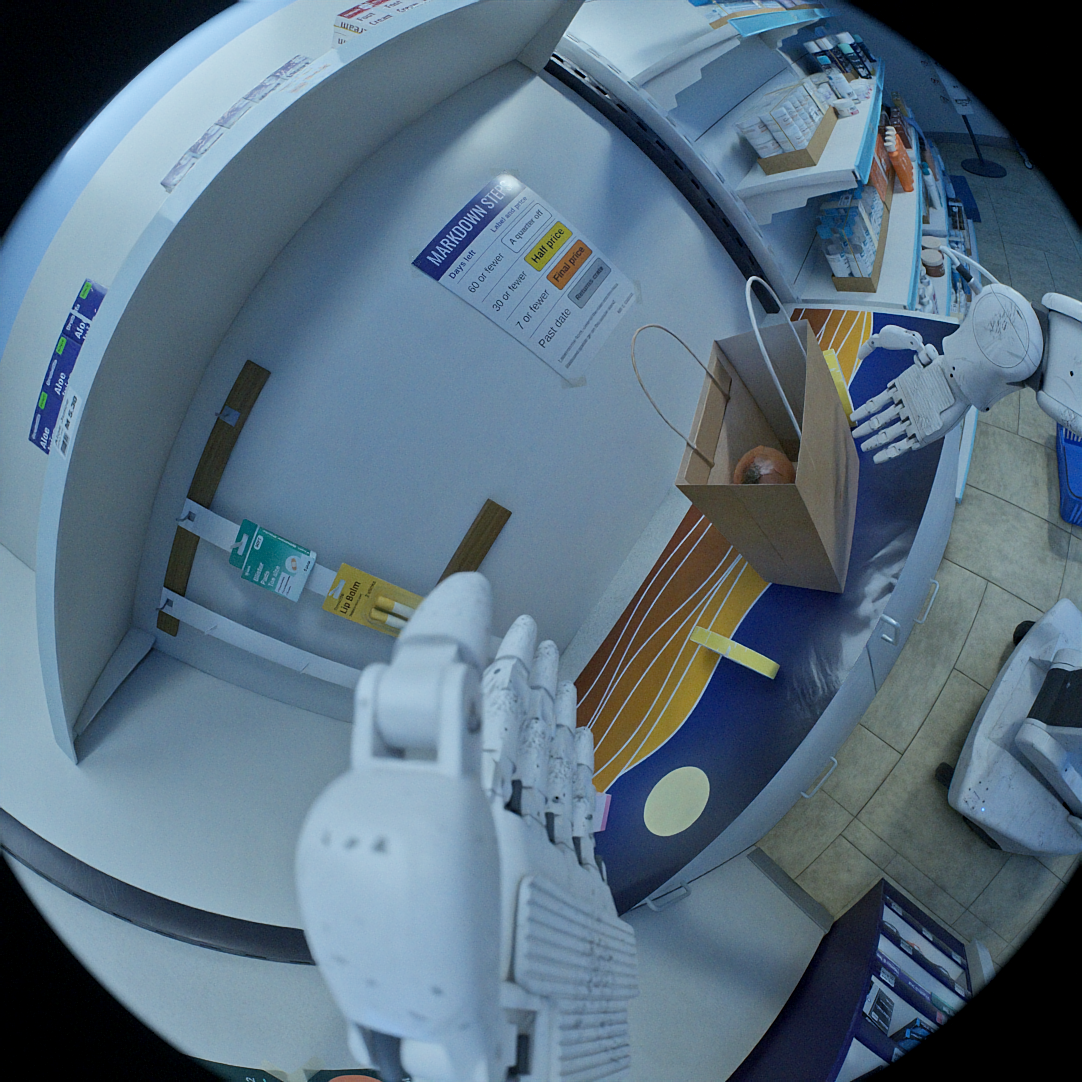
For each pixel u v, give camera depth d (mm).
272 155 147
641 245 518
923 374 234
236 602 449
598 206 462
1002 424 684
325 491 465
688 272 572
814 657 410
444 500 546
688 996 312
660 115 378
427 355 461
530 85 317
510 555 625
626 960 67
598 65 300
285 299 349
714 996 311
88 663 218
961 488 733
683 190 491
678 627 590
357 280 382
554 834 95
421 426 494
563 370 549
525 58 272
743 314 659
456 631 56
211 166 99
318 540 482
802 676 412
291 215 268
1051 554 463
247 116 90
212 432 355
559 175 417
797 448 503
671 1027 240
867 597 382
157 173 149
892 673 862
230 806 299
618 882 440
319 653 535
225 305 279
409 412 480
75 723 175
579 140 396
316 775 448
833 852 722
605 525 688
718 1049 180
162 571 377
